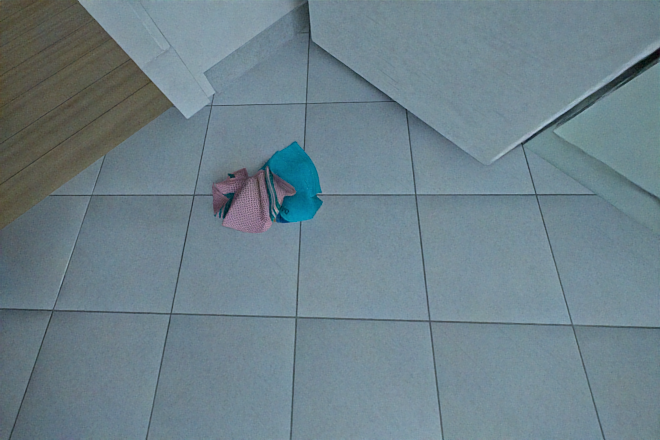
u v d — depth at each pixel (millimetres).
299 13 652
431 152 554
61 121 643
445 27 343
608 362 412
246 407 420
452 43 351
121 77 681
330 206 527
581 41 253
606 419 389
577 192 507
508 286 458
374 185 537
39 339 474
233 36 574
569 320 435
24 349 470
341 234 507
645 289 443
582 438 383
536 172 526
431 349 432
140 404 430
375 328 448
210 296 482
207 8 494
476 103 388
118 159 596
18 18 788
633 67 353
